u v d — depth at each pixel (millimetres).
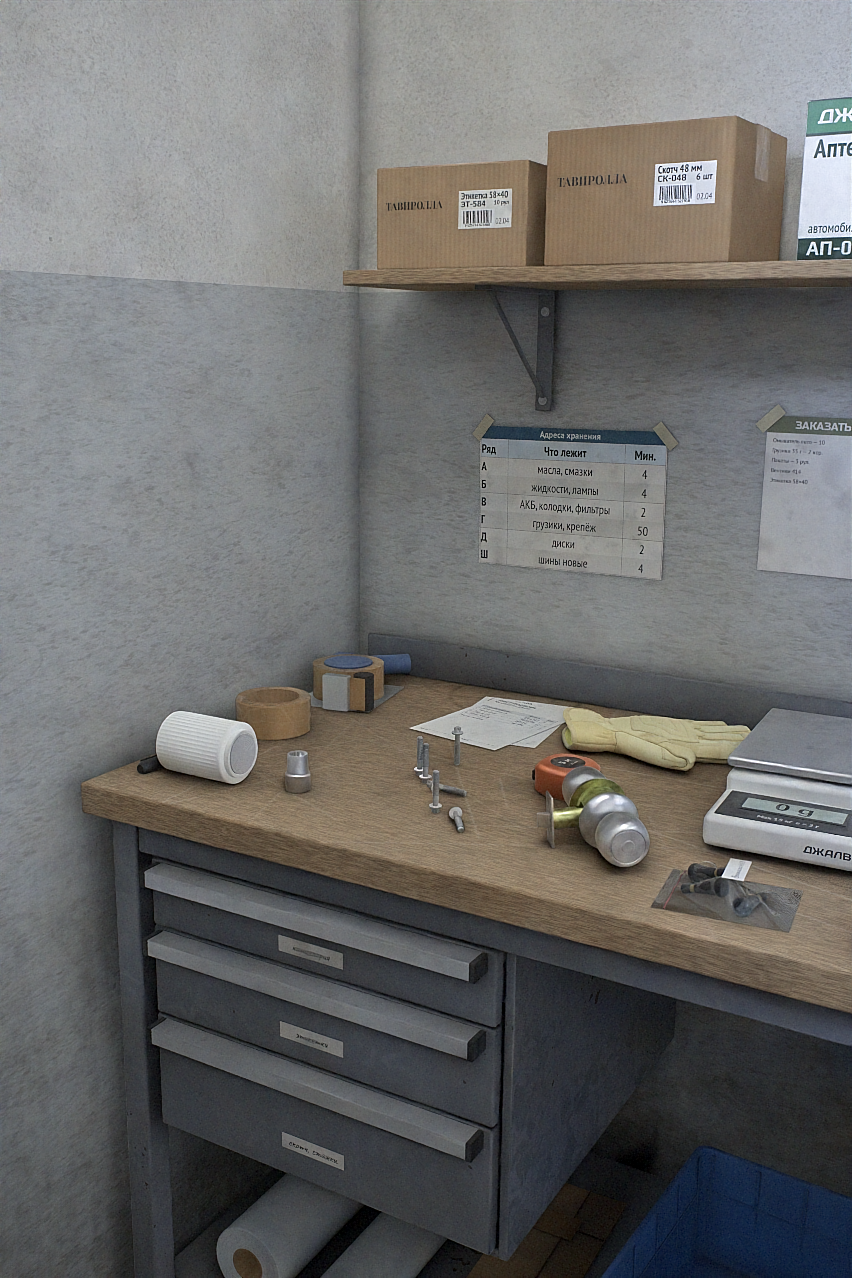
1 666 1463
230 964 1490
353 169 1938
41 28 1398
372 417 2025
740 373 1717
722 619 1797
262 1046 1527
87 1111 1685
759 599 1764
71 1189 1677
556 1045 1470
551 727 1783
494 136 1830
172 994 1588
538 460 1889
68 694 1560
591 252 1557
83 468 1534
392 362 1987
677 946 1182
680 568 1814
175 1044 1559
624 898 1244
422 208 1665
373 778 1576
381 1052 1433
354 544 2072
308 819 1440
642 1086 2012
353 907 1415
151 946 1547
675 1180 1714
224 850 1498
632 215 1521
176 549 1698
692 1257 1799
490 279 1614
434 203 1655
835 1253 1701
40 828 1547
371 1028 1433
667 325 1755
